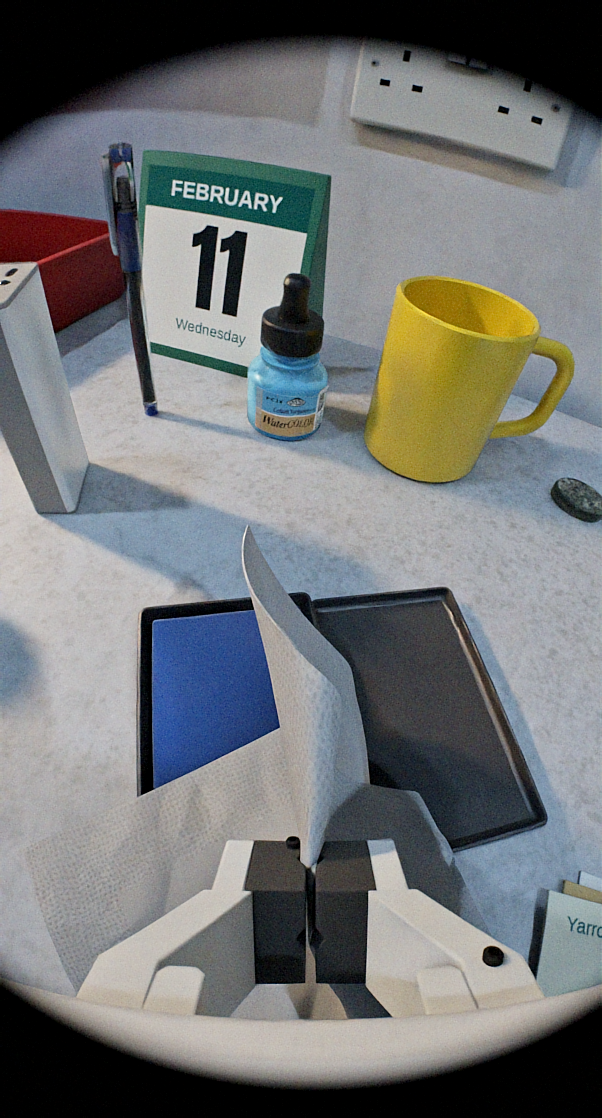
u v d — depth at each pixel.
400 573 0.236
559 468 0.314
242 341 0.318
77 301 0.346
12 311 0.153
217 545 0.232
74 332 0.348
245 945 0.063
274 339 0.248
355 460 0.289
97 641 0.191
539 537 0.267
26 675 0.177
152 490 0.250
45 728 0.166
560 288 0.315
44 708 0.170
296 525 0.248
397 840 0.128
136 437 0.276
